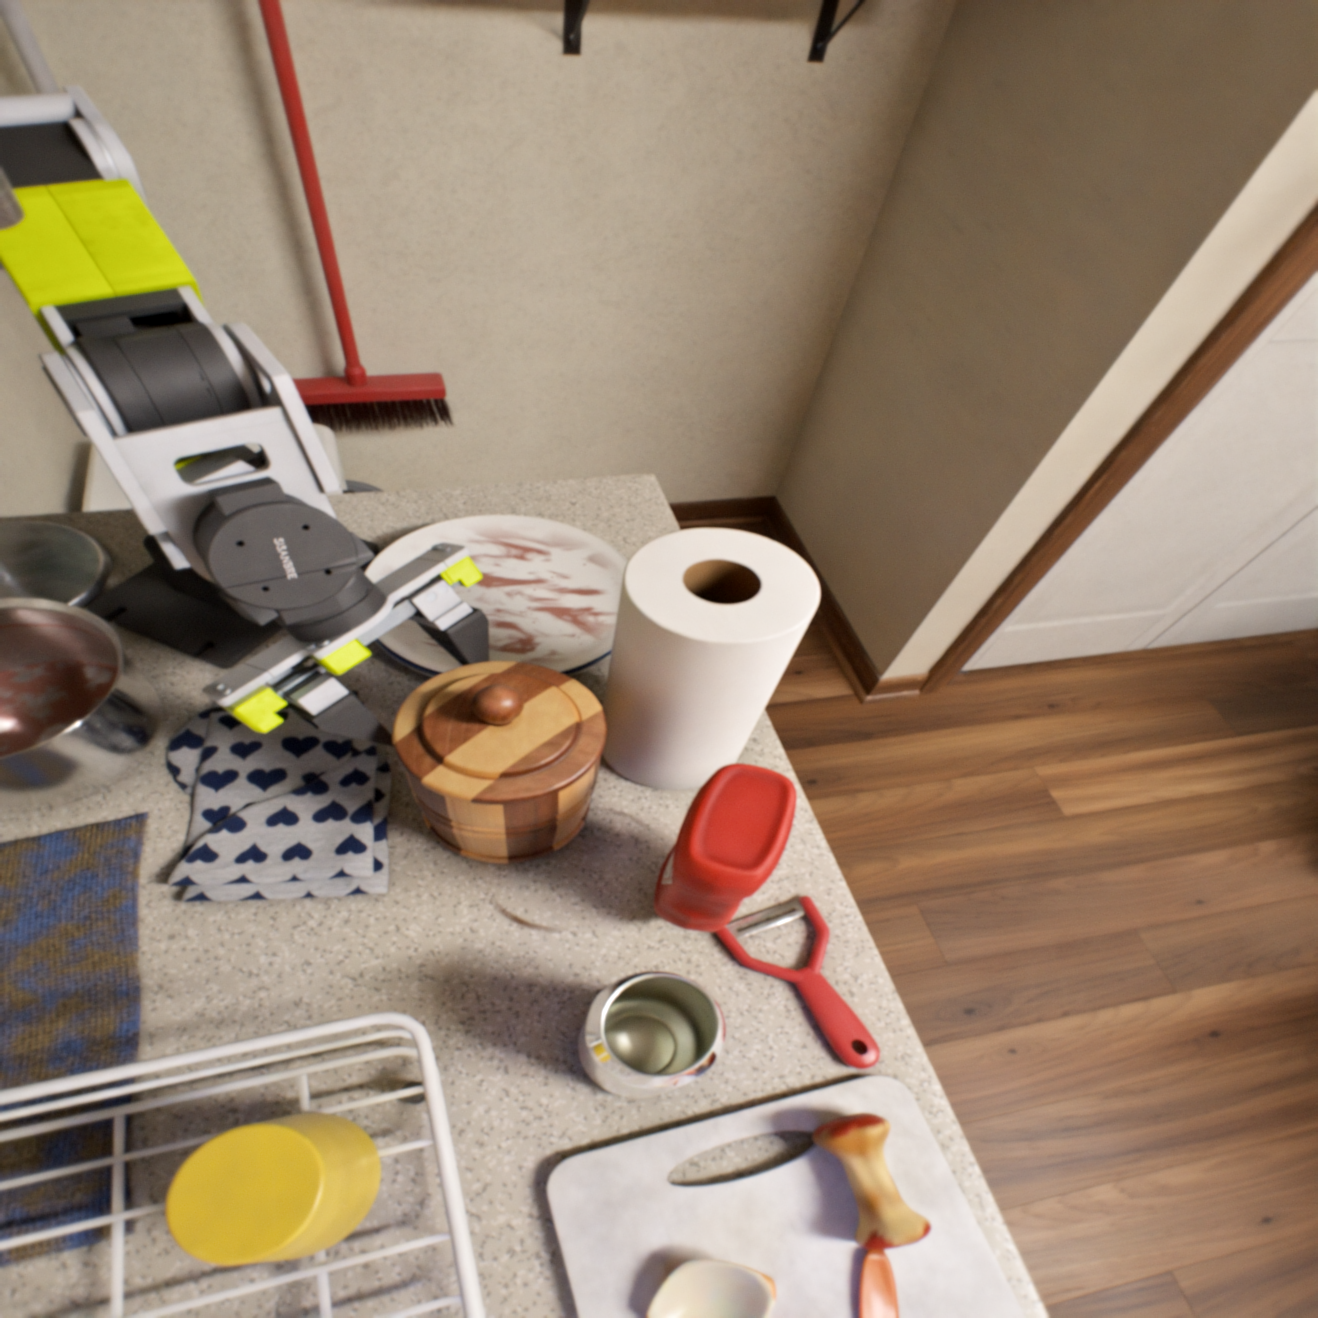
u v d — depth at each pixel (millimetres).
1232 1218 1254
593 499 829
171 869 562
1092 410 1117
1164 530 1491
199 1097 463
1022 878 1574
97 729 550
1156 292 971
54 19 1015
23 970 513
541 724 490
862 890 1532
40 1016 498
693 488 2004
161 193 1209
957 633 1631
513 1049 510
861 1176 453
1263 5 805
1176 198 926
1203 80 873
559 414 1720
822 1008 531
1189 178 908
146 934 535
